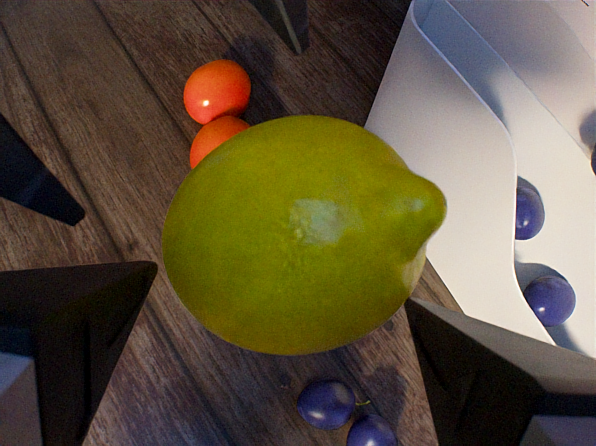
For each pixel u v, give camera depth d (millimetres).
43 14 442
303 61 465
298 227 75
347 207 76
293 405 309
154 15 464
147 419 290
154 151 386
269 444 295
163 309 326
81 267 87
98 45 433
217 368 313
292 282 76
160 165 381
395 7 536
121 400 292
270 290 78
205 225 83
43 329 52
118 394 294
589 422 56
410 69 287
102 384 77
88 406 72
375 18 519
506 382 63
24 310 54
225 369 313
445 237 337
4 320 50
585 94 231
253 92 435
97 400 75
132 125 395
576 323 298
